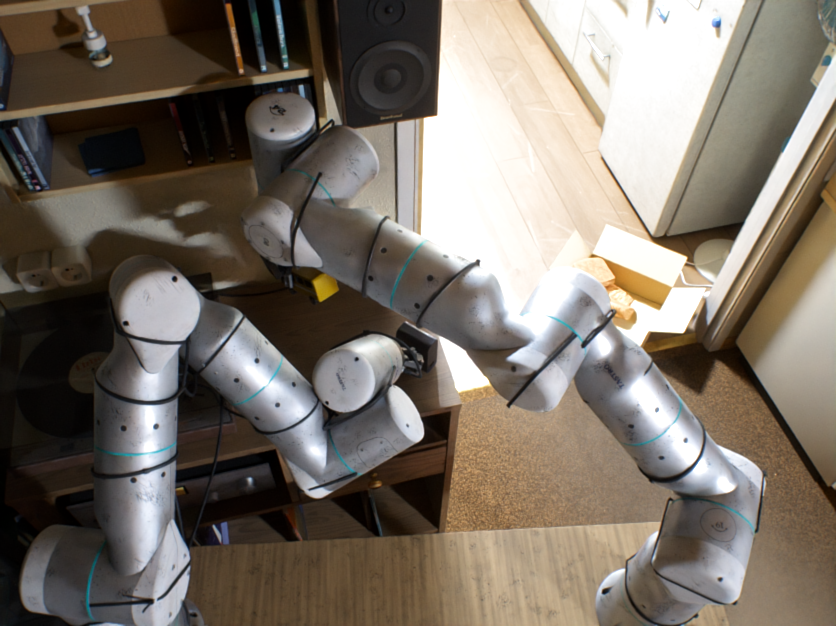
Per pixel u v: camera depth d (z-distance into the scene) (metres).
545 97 3.390
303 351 1.568
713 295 2.414
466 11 3.840
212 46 1.158
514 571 1.383
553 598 1.352
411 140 1.466
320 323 1.614
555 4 3.327
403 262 0.904
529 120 3.287
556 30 3.370
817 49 2.234
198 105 1.131
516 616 1.333
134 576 0.957
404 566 1.389
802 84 2.337
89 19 1.129
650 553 1.088
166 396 0.938
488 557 1.399
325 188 0.972
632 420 0.947
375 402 1.081
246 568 1.386
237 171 1.433
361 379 1.073
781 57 2.225
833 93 1.735
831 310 1.987
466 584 1.368
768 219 2.056
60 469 1.401
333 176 0.983
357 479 1.657
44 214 1.403
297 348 1.573
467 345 0.905
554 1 3.331
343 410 1.088
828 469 2.123
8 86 1.086
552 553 1.404
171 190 1.431
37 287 1.479
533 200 2.973
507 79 3.475
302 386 1.083
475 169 3.088
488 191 3.006
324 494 1.155
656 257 2.565
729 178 2.620
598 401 0.945
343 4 0.985
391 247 0.912
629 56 2.703
